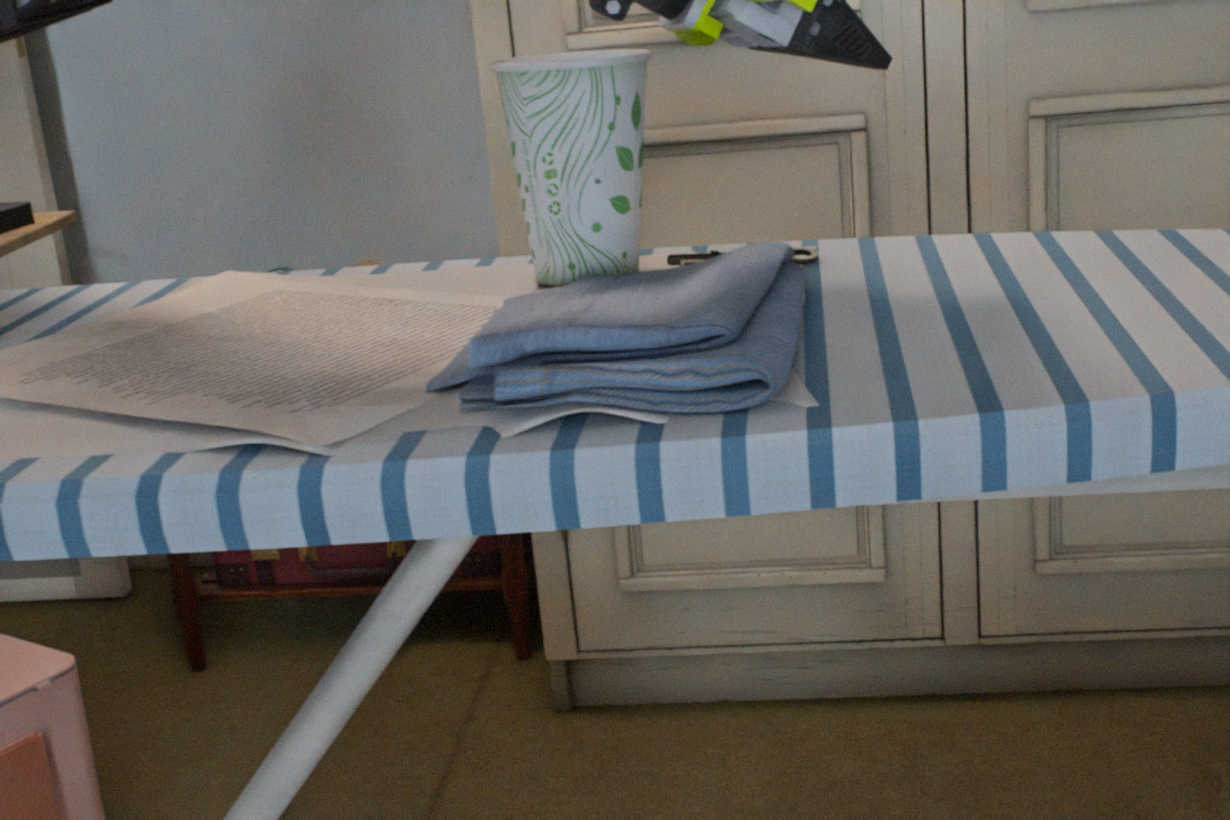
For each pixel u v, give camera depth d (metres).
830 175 1.919
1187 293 0.675
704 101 1.911
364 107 2.583
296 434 0.584
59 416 0.647
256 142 2.619
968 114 1.884
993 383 0.579
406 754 2.132
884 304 0.704
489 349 0.598
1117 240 0.784
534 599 2.584
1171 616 2.052
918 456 0.545
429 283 0.829
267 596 2.422
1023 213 1.913
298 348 0.720
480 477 0.548
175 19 2.570
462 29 2.528
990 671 2.139
